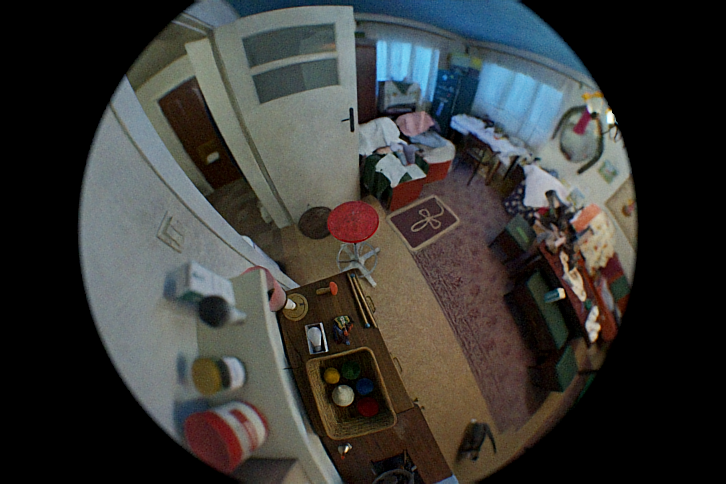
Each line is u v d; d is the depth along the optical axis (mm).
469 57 1517
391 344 1188
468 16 675
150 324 121
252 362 205
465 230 1802
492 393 763
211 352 202
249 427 106
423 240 1744
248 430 100
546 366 588
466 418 682
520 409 550
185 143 1615
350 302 687
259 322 251
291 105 941
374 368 468
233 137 931
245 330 239
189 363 161
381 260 1648
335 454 295
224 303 194
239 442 72
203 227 374
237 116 831
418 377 998
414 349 1145
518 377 772
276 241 1821
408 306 1371
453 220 1887
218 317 173
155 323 132
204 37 305
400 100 2013
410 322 1286
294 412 161
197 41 301
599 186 746
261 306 269
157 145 191
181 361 146
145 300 130
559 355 559
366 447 319
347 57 806
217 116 753
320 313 660
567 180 1258
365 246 1747
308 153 1323
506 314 1182
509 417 543
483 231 1780
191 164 1900
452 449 507
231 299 263
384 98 1903
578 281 696
